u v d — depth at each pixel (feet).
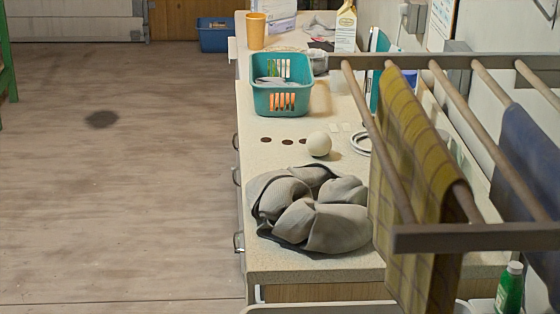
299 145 7.013
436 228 2.694
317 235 5.419
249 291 8.209
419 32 7.923
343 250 5.434
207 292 9.758
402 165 3.639
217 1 18.155
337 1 13.786
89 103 15.038
